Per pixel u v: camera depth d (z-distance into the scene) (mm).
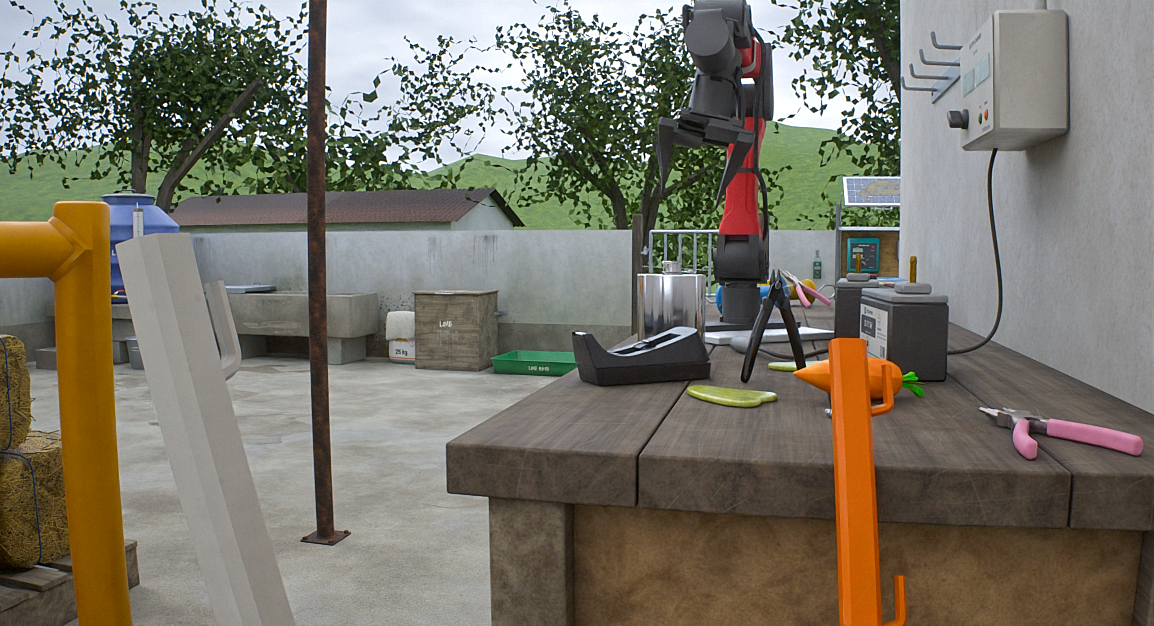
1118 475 501
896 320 870
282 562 2514
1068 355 922
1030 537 547
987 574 555
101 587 1109
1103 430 567
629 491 572
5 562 1944
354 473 3567
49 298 6955
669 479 566
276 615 258
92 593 1104
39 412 4648
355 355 7106
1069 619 544
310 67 2617
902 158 2313
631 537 610
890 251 6323
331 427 4479
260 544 260
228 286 7302
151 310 245
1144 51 705
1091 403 739
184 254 258
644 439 616
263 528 264
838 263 6430
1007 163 1199
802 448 585
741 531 591
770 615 591
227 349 280
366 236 7310
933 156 1822
